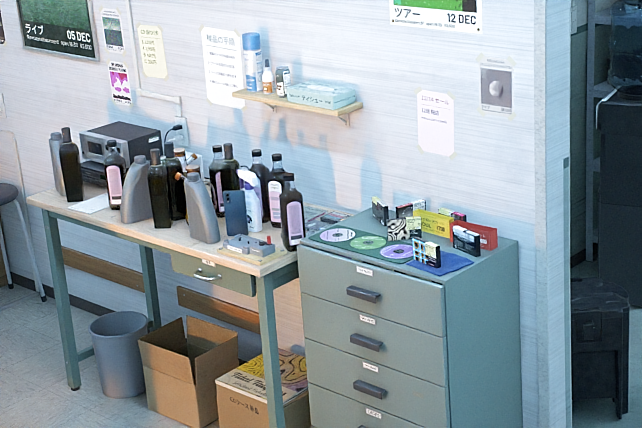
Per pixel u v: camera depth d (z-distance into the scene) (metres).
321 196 4.435
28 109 5.605
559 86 3.679
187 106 4.813
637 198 5.237
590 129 5.698
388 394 3.888
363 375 3.943
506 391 3.965
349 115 4.217
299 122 4.400
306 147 4.413
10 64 5.594
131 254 5.387
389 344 3.816
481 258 3.744
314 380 4.121
